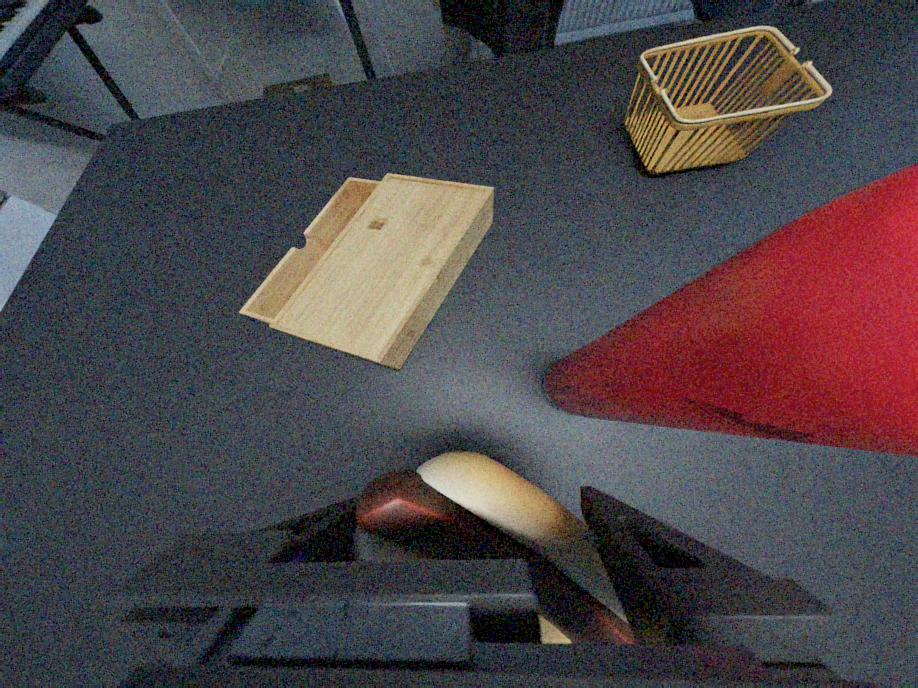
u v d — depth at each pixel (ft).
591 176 1.184
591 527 0.310
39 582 0.977
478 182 1.266
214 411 1.091
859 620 0.658
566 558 0.286
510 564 0.166
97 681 0.852
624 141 1.218
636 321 0.374
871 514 0.714
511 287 1.072
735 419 0.264
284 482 0.962
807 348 0.170
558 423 0.893
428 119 1.455
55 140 3.355
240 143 1.632
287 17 4.556
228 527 0.941
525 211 1.177
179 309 1.288
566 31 4.517
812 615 0.174
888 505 0.715
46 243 1.600
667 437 0.836
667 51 1.002
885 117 1.068
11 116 3.043
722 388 0.242
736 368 0.218
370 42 4.873
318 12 4.500
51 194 3.302
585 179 1.184
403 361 1.021
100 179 1.728
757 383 0.209
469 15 1.943
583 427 0.878
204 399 1.115
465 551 0.270
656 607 0.198
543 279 1.063
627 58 1.381
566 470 0.847
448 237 0.962
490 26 1.901
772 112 0.854
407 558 0.273
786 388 0.193
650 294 0.983
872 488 0.730
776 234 0.209
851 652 0.644
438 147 1.377
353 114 1.562
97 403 1.186
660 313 0.314
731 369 0.223
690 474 0.798
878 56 1.163
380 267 0.964
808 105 0.841
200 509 0.975
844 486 0.740
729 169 1.096
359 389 1.031
